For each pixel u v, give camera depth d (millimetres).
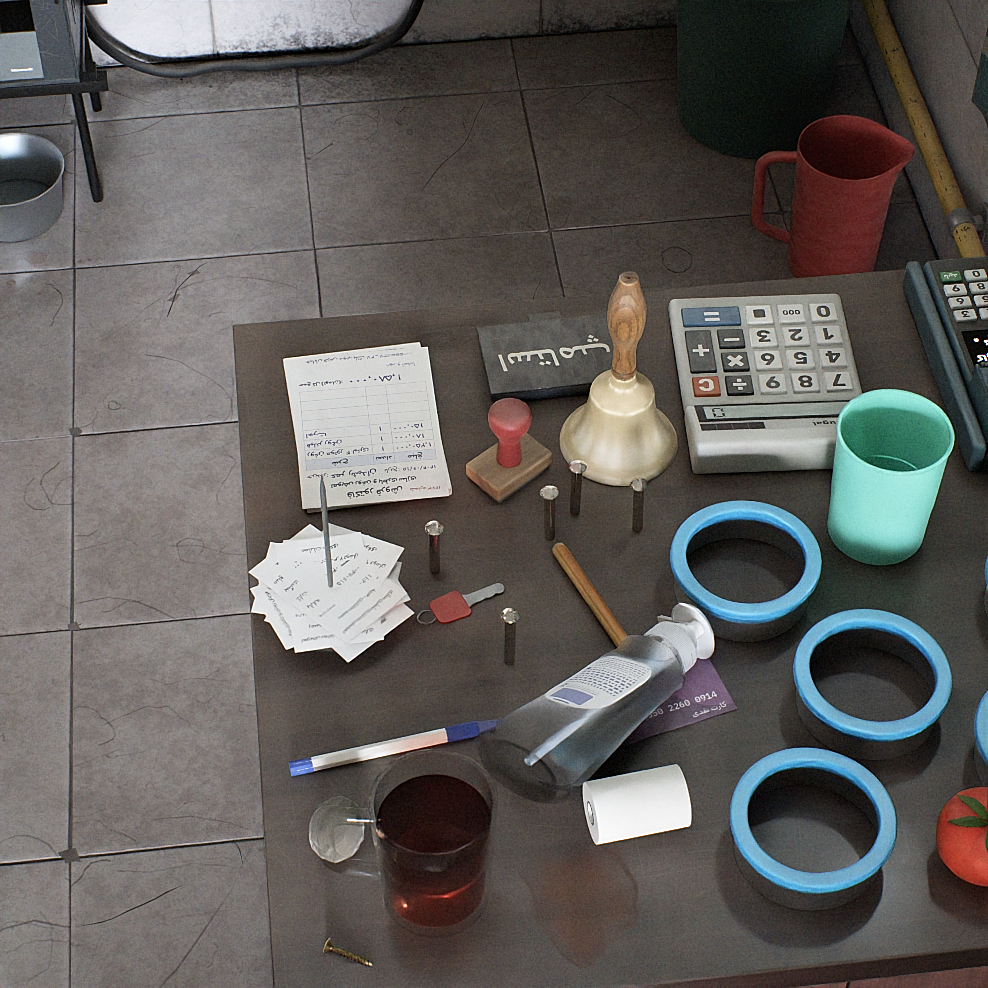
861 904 1287
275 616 1400
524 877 1298
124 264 2694
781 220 2753
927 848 1312
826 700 1385
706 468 1504
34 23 2555
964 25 2523
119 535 2402
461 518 1484
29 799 2173
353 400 1547
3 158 2763
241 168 2814
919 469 1384
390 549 1433
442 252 2710
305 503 1483
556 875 1298
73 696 2258
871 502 1410
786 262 2701
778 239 2665
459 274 2684
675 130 2870
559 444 1530
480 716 1375
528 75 2945
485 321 1611
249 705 2251
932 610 1433
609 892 1290
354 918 1279
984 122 2483
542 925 1276
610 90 2925
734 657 1407
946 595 1442
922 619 1428
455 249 2714
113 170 2810
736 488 1503
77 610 2332
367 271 2686
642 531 1477
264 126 2870
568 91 2923
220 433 2505
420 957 1262
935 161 2566
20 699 2255
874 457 1473
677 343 1578
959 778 1346
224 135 2858
